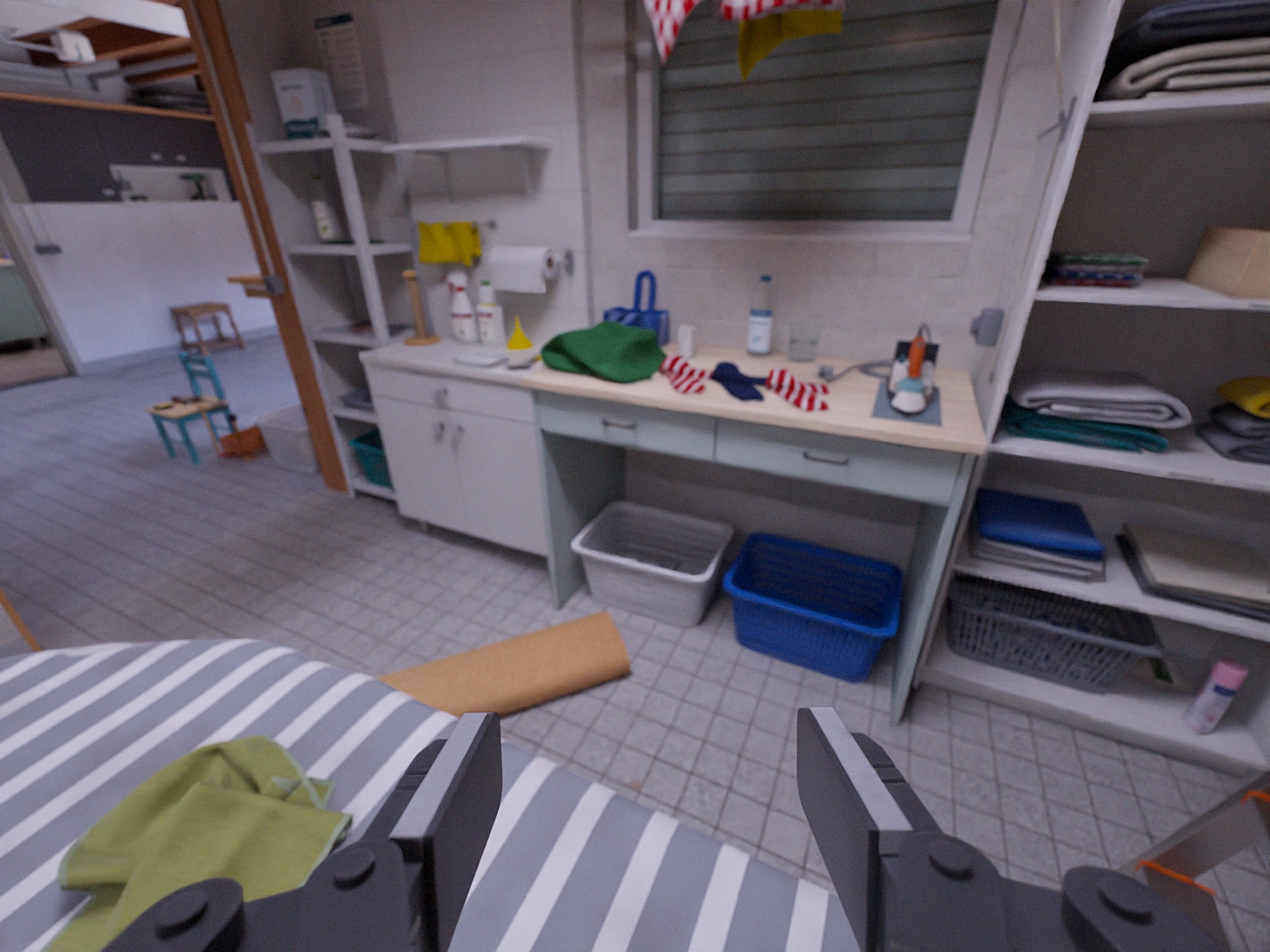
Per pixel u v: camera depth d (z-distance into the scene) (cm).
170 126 488.0
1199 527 150.9
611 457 216.5
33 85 434.0
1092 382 134.6
